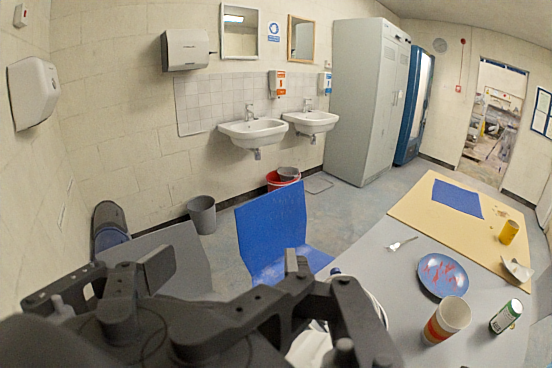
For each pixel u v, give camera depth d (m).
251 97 1.821
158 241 0.659
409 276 0.569
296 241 1.044
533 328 0.591
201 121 1.627
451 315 0.364
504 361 0.224
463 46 2.219
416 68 2.332
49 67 0.473
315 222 1.961
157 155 1.511
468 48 2.166
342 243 1.714
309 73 2.114
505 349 0.253
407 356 0.352
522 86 4.820
